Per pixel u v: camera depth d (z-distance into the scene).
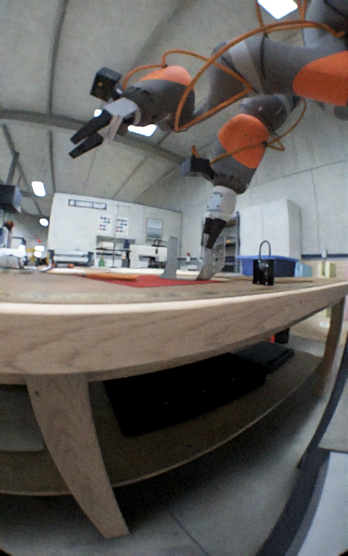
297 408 0.821
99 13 1.022
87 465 0.180
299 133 2.421
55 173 6.438
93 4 0.836
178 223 5.509
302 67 0.160
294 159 2.577
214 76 0.250
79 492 0.160
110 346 0.125
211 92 0.291
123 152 5.089
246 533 0.170
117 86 0.277
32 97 2.485
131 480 0.292
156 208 5.146
